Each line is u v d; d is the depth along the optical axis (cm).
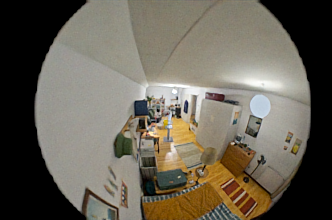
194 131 396.8
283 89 34.0
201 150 281.9
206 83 220.2
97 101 33.6
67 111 10.9
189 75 144.1
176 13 15.8
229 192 91.6
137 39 34.2
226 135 191.2
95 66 25.6
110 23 11.2
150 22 20.9
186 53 56.0
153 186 125.7
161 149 282.0
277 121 73.8
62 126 7.7
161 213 45.7
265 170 64.9
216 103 232.9
